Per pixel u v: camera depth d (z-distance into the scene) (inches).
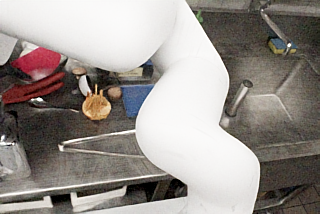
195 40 13.30
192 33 13.18
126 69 10.44
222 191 10.83
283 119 53.66
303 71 50.64
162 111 10.01
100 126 32.35
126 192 51.09
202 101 10.82
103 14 9.13
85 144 30.50
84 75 33.60
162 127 9.66
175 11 11.98
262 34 48.62
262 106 54.82
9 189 25.99
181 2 12.50
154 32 10.13
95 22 9.19
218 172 10.01
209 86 11.83
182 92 10.79
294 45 49.45
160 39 10.92
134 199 50.56
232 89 53.09
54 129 30.92
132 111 34.00
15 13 9.81
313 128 49.19
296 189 54.06
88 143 30.65
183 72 12.12
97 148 30.47
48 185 26.92
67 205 47.64
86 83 32.72
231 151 9.97
